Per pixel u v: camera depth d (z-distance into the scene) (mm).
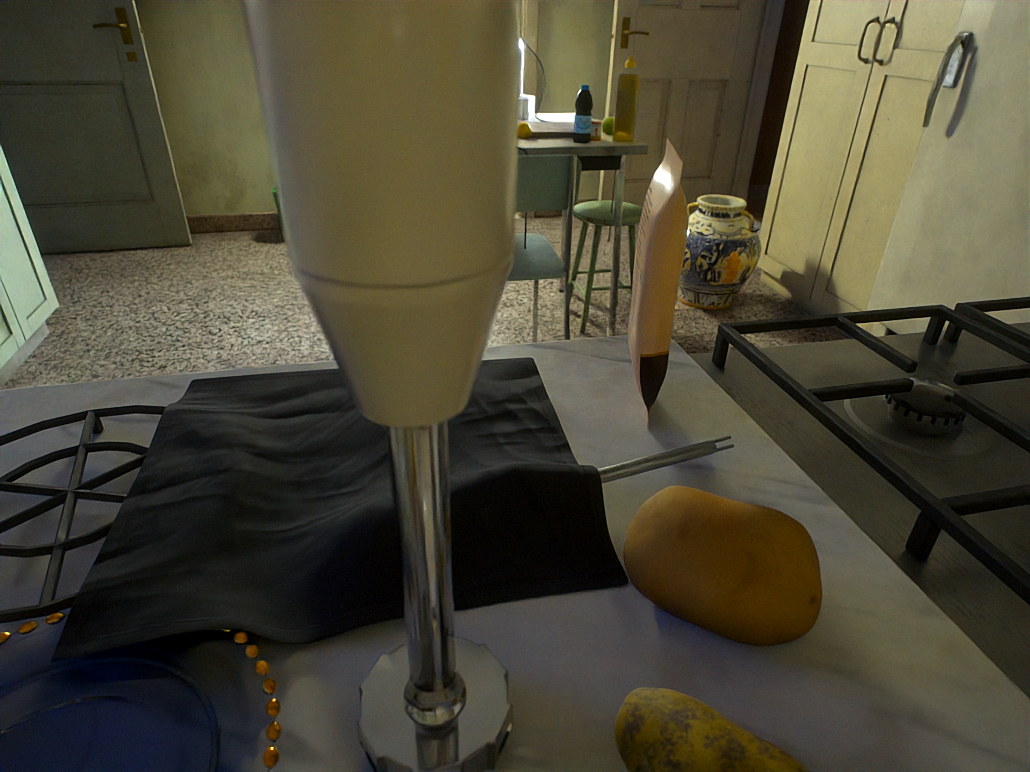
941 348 646
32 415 448
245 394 475
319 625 297
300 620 300
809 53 2597
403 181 126
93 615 284
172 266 3170
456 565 324
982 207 1714
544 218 4015
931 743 259
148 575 304
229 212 3618
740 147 3971
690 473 407
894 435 506
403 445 180
